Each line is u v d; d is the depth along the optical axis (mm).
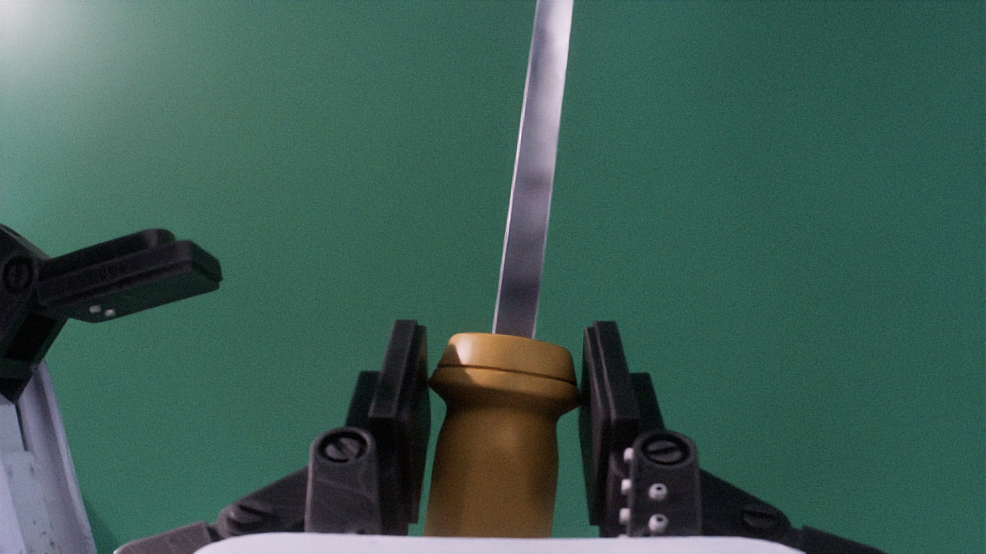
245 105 414
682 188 380
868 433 357
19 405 173
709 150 380
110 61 431
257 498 127
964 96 364
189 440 402
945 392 353
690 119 382
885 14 373
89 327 416
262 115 412
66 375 416
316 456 130
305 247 402
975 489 346
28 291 151
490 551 101
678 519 115
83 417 412
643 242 380
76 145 429
